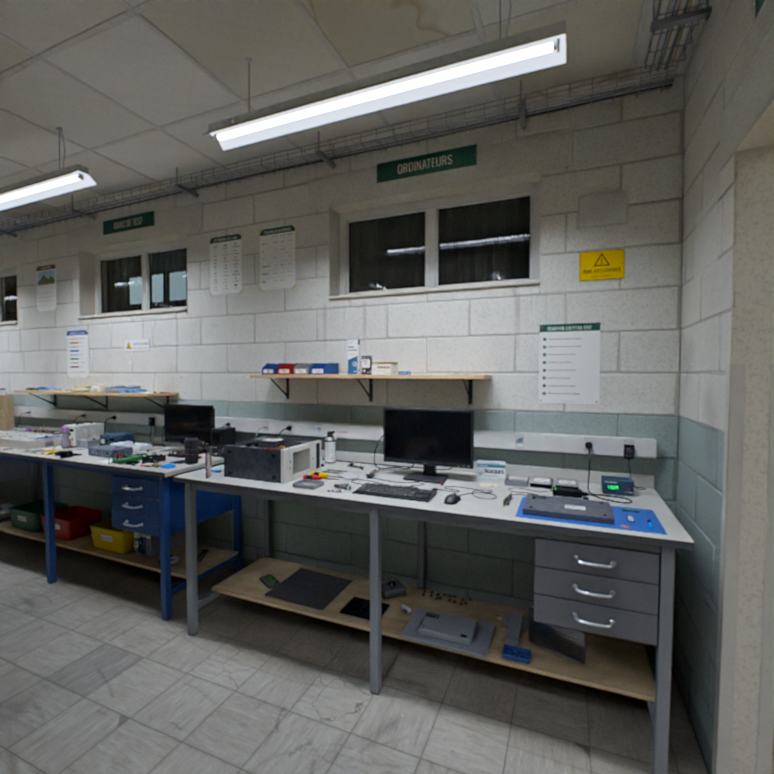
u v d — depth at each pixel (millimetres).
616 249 2150
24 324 4098
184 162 2894
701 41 1755
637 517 1675
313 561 2907
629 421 2156
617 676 1794
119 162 2888
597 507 1725
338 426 2736
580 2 1631
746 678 1424
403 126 2476
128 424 3571
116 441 3206
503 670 2105
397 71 1636
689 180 1929
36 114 2338
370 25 1749
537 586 1658
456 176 2454
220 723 1779
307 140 2625
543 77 2057
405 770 1568
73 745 1663
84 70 2000
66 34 1783
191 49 1876
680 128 2036
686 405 1945
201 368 3240
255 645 2299
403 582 2656
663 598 1495
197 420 2976
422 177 2531
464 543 2501
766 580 1395
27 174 3049
